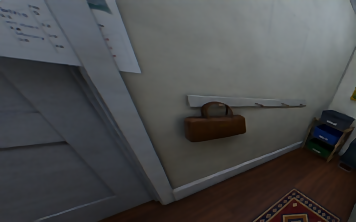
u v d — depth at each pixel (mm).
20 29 321
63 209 619
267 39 780
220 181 1176
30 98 415
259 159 1452
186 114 692
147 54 487
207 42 591
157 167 726
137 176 756
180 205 929
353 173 1946
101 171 632
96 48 402
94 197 677
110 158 630
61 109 464
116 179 693
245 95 886
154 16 452
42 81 414
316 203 1279
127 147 601
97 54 409
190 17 512
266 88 982
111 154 624
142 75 507
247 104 921
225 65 696
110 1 381
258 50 778
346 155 1851
